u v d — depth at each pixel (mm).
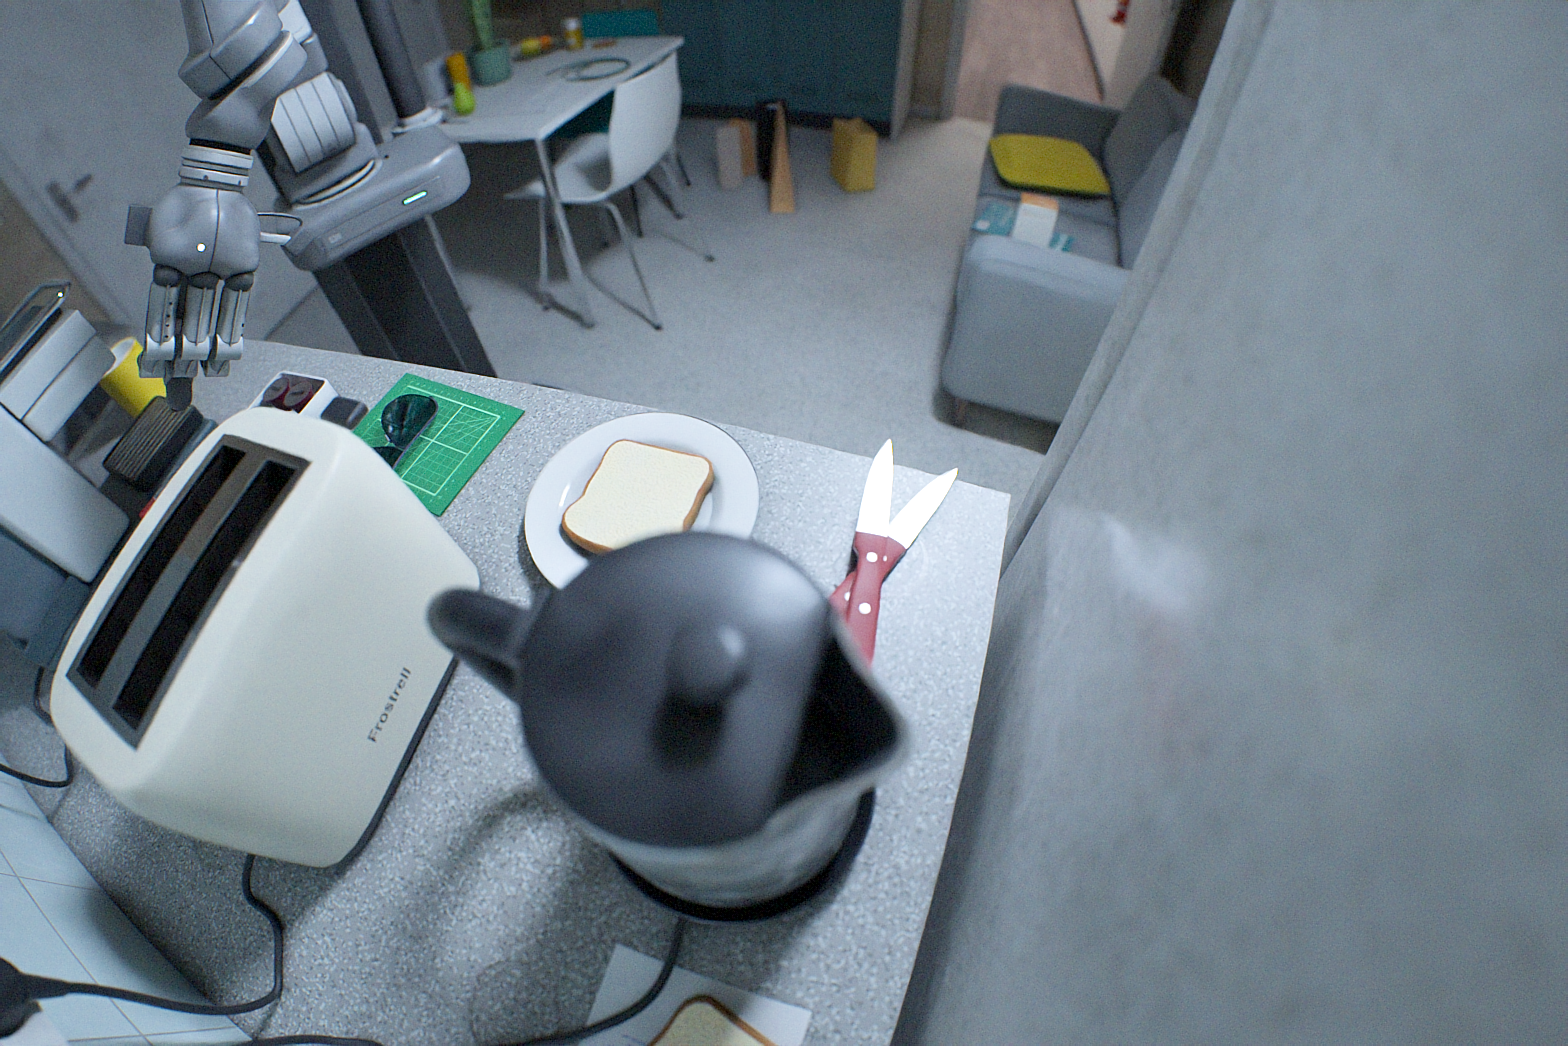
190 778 223
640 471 496
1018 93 1830
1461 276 78
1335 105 120
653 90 1442
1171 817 160
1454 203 78
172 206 307
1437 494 85
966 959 299
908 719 202
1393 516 98
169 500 287
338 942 327
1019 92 1830
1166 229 277
